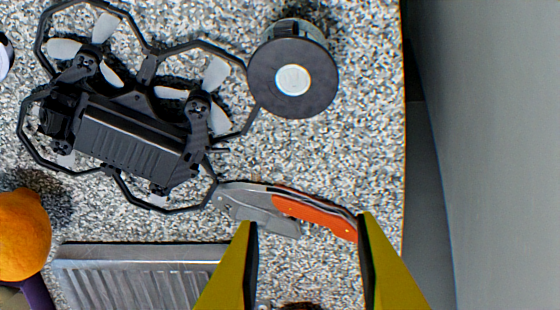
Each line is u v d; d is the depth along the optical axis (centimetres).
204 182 45.5
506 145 39.9
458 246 64.8
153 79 40.0
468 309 56.0
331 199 42.0
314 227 44.3
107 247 53.1
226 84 39.3
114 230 52.7
